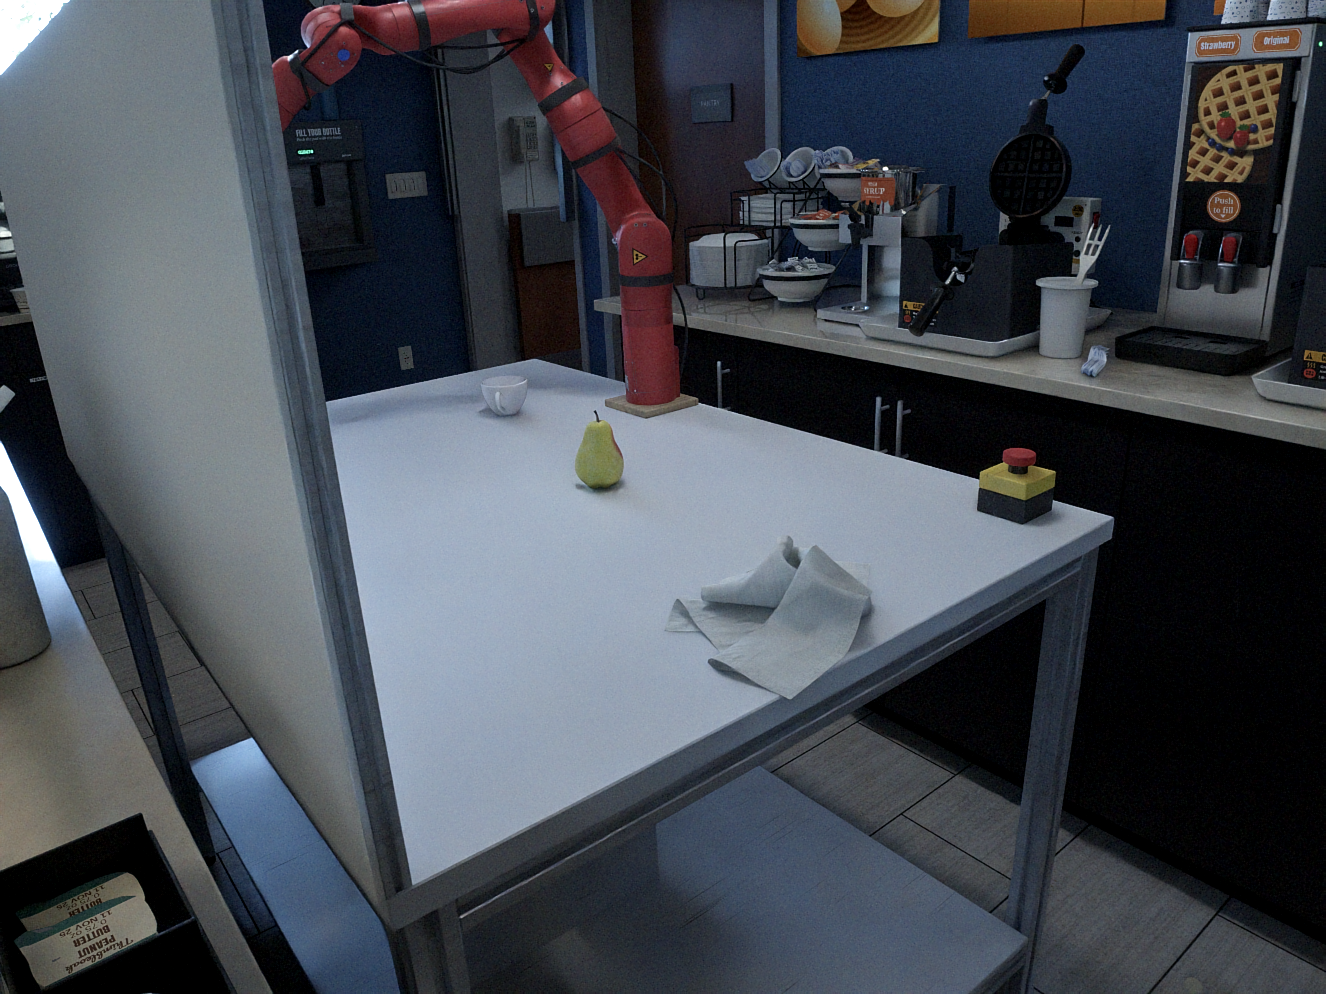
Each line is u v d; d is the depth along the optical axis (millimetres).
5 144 1274
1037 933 1423
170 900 572
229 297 532
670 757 776
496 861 687
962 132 2449
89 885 559
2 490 847
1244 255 1668
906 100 2553
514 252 4845
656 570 1104
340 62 1367
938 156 2523
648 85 3573
